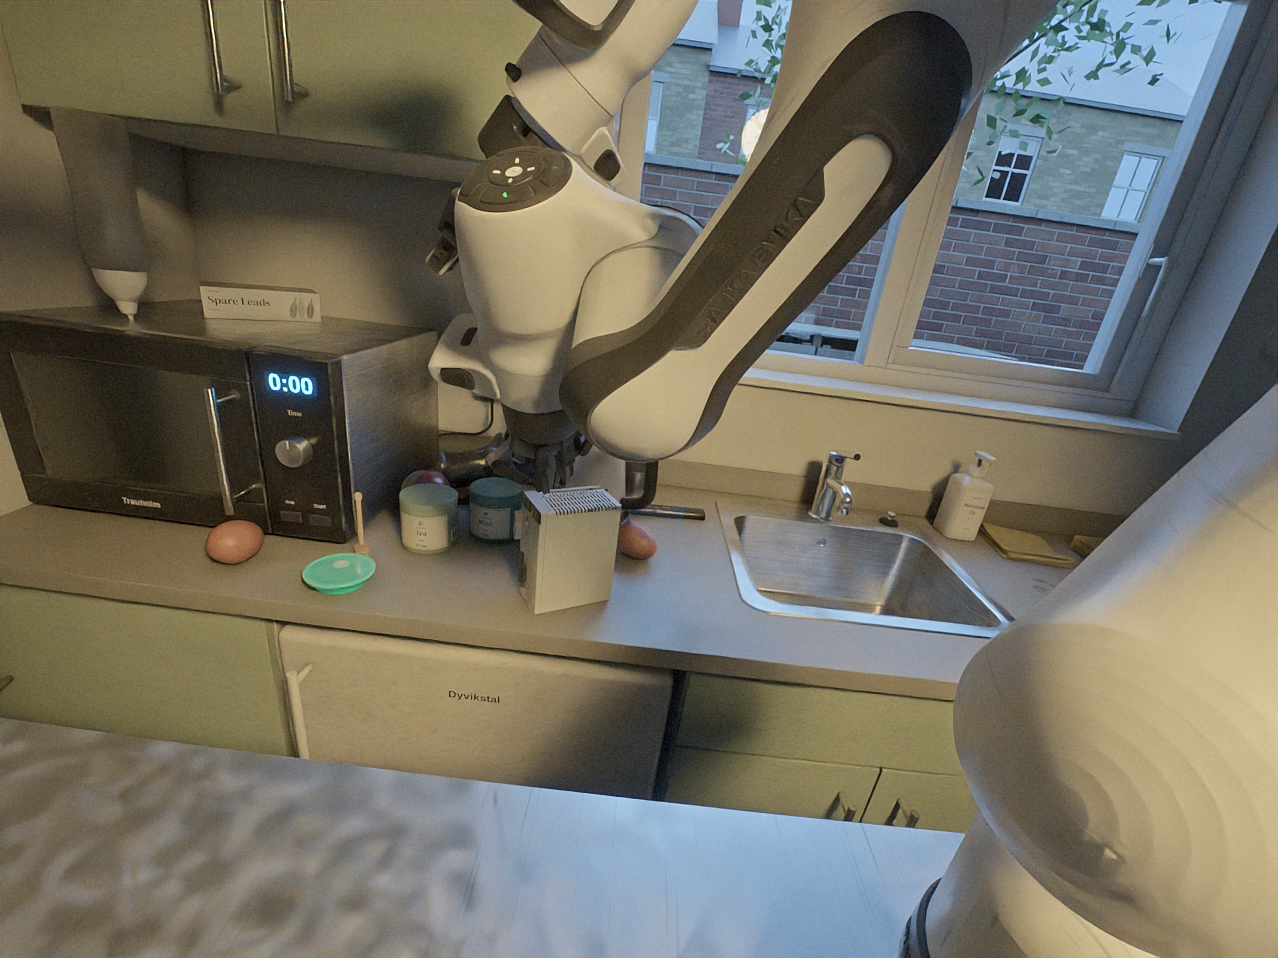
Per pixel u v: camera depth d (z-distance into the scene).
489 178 0.317
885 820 0.829
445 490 0.864
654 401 0.300
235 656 0.750
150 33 0.709
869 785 0.803
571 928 0.396
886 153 0.211
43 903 0.366
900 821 0.829
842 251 0.240
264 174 1.046
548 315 0.362
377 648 0.734
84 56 0.721
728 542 1.000
